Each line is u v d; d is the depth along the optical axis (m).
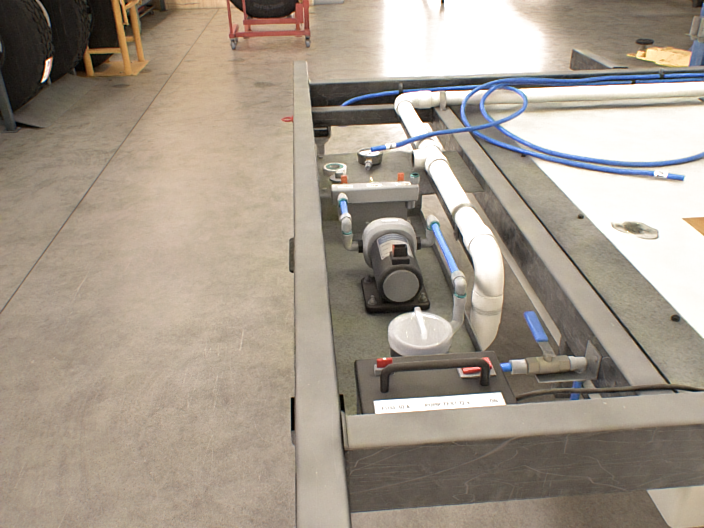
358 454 0.636
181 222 2.370
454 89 1.964
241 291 1.935
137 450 1.372
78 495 1.269
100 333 1.755
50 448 1.381
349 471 0.647
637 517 1.202
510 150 1.619
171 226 2.341
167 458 1.351
